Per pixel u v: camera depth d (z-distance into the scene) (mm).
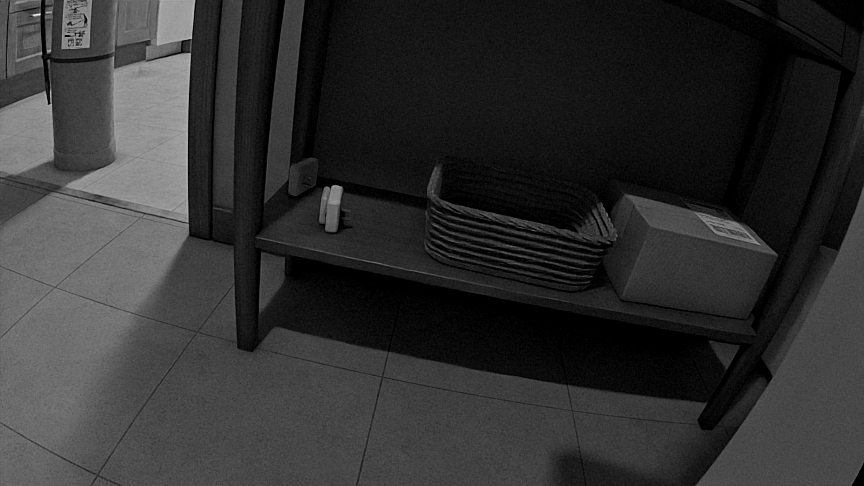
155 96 2065
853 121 526
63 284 827
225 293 926
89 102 1200
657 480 685
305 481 603
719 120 874
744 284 711
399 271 706
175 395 678
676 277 708
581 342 999
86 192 1158
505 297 709
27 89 1778
